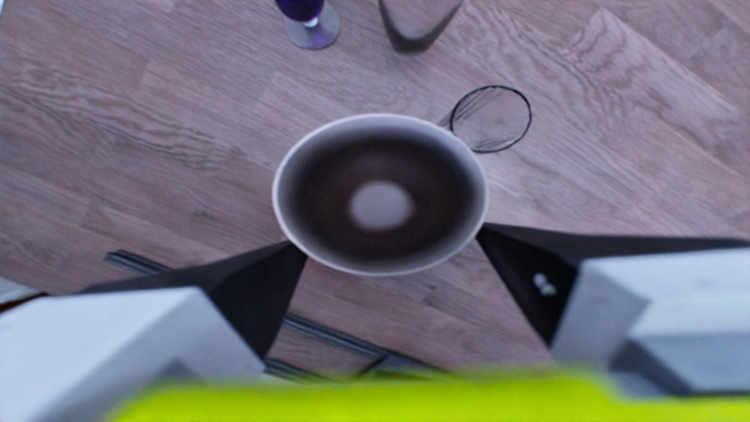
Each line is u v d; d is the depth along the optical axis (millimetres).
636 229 310
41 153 281
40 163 285
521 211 303
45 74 253
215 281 51
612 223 308
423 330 372
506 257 70
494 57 245
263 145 277
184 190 296
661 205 299
